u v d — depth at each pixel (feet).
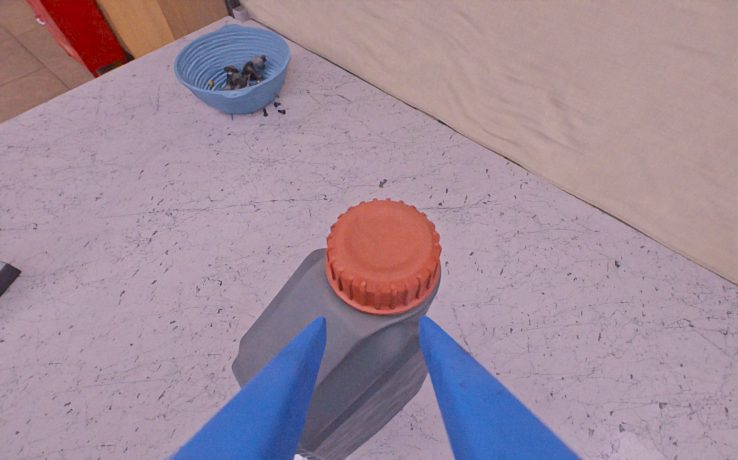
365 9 2.420
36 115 2.660
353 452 1.529
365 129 2.562
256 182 2.310
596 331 1.795
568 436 1.557
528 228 2.116
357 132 2.546
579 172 2.118
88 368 1.714
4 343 1.778
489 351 1.746
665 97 1.611
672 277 1.948
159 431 1.574
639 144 1.810
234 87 2.647
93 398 1.645
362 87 2.809
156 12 5.161
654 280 1.939
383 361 0.718
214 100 2.403
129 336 1.793
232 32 2.724
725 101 1.492
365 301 0.681
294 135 2.533
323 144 2.485
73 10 6.502
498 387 0.328
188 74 2.579
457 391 0.329
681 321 1.820
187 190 2.279
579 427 1.575
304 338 0.460
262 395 0.317
